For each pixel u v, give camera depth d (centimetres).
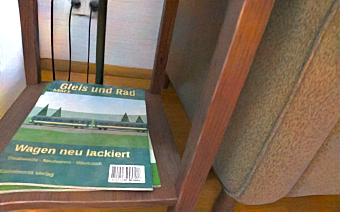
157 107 49.0
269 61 24.0
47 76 87.5
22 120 36.3
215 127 22.8
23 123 34.2
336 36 18.7
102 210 42.0
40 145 30.9
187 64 49.8
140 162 31.8
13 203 23.6
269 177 27.0
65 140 32.9
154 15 90.5
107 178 28.2
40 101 40.7
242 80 20.4
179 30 59.4
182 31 56.8
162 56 50.1
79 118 38.4
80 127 36.3
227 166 31.0
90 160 30.4
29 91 44.9
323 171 32.5
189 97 46.6
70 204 25.4
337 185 35.6
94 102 44.1
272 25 23.6
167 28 47.1
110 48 94.0
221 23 34.6
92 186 26.7
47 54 90.1
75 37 89.0
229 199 38.8
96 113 40.8
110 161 30.9
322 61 19.9
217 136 23.5
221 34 20.0
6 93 60.7
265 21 17.8
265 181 27.4
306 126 23.1
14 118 36.3
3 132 32.8
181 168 28.1
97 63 53.8
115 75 99.5
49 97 42.6
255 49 19.0
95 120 38.8
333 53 19.3
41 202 24.4
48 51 89.6
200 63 42.2
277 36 22.9
